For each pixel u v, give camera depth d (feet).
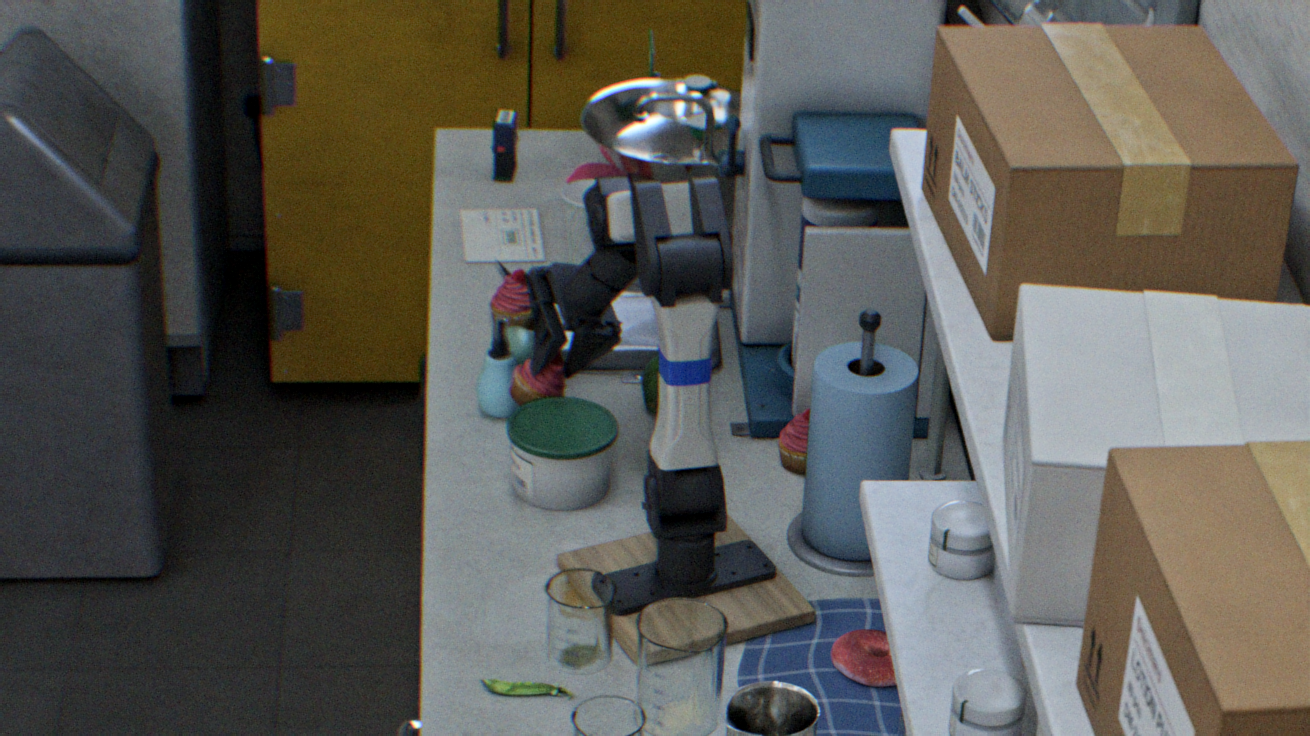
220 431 16.606
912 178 7.427
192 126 15.827
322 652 15.010
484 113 15.964
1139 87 6.943
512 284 12.009
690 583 10.542
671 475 10.332
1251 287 6.878
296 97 15.693
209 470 16.265
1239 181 6.692
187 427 16.601
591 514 11.057
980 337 6.793
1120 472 5.322
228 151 17.970
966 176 6.901
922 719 7.417
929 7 11.254
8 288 14.124
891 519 8.155
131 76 15.370
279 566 15.588
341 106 15.776
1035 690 5.747
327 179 16.024
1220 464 5.379
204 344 16.654
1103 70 7.000
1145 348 6.038
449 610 10.446
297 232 16.184
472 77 15.821
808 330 11.374
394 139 15.956
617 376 11.906
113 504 14.978
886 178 11.093
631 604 10.442
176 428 16.579
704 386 10.231
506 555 10.770
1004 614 7.841
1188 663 4.936
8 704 14.342
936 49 7.120
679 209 10.146
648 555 10.764
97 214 13.982
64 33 15.146
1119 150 6.643
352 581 15.555
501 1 15.426
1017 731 7.323
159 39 15.275
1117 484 5.333
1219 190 6.693
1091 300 6.180
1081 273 6.731
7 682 14.485
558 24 15.568
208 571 15.473
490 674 10.165
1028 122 6.714
